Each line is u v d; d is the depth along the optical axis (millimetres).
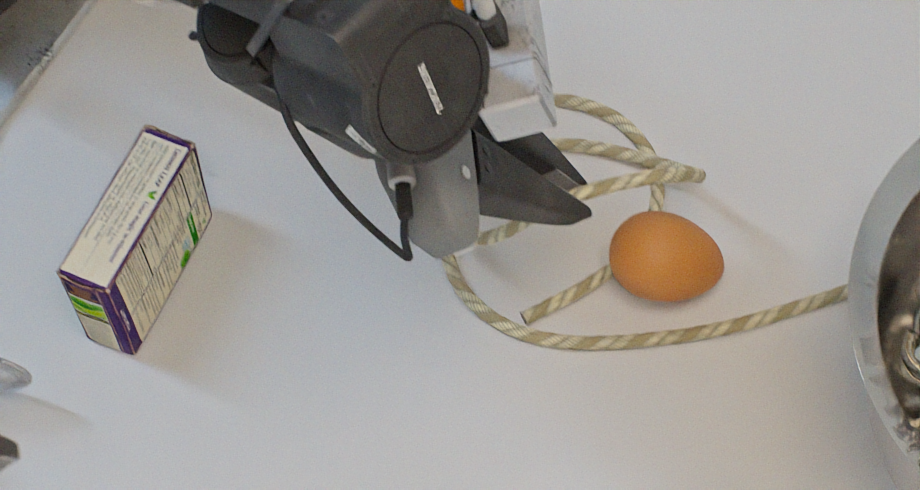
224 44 760
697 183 1031
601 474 962
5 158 1041
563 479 961
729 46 1068
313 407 978
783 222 1021
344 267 1012
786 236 1018
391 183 805
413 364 988
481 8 749
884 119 1047
